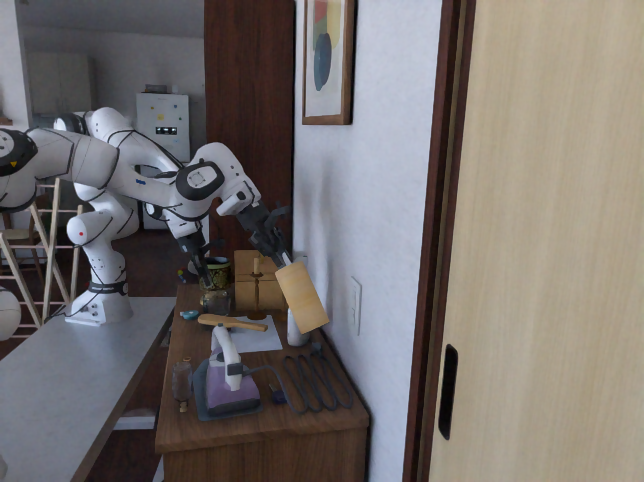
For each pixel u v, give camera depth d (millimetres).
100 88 6110
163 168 1484
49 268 2227
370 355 981
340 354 1204
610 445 409
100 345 1469
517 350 528
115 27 5769
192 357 1176
